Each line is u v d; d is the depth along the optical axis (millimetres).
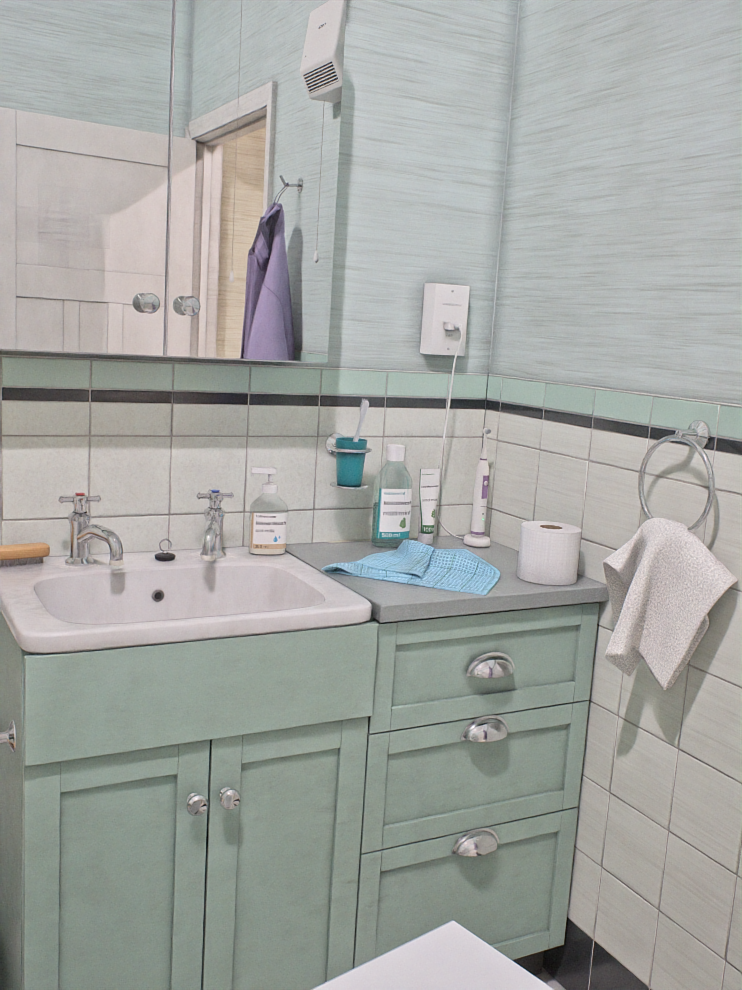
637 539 1682
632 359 1791
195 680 1486
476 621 1727
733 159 1577
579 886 1947
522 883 1901
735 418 1575
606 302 1848
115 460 1831
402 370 2089
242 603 1842
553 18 1965
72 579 1694
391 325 2058
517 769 1843
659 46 1713
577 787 1913
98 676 1415
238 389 1918
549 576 1812
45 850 1436
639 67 1757
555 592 1781
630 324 1793
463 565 1861
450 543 2122
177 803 1521
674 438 1628
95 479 1820
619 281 1816
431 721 1720
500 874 1870
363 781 1676
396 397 2085
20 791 1430
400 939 1785
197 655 1481
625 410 1798
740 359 1574
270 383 1946
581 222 1906
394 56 1955
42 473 1774
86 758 1440
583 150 1895
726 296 1596
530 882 1911
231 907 1599
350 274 1994
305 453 2009
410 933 1793
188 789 1525
